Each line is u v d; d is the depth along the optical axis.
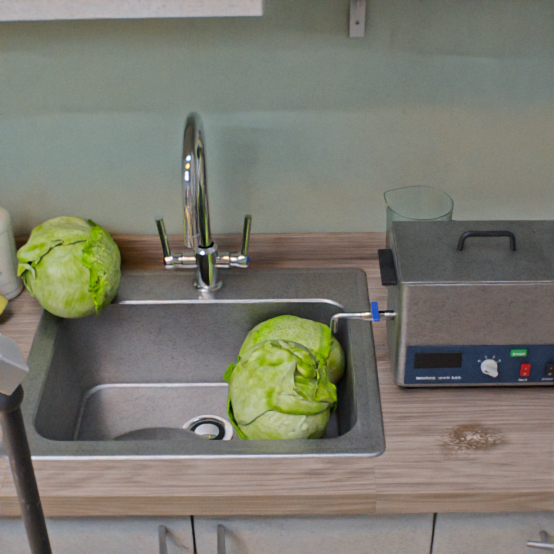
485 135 1.755
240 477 1.440
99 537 1.509
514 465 1.452
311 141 1.762
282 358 1.514
